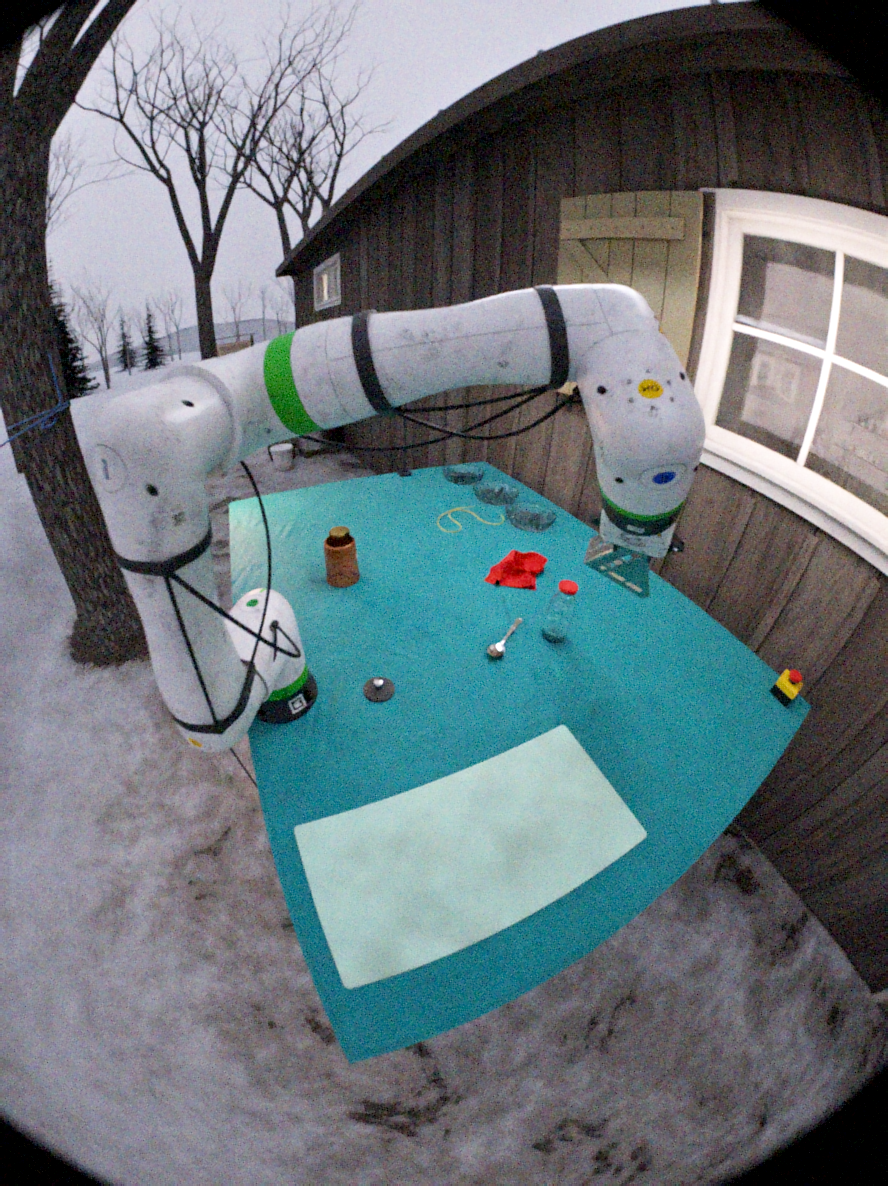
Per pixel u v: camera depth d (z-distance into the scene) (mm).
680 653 879
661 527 370
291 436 426
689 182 634
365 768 659
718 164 505
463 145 1330
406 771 656
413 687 815
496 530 1377
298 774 641
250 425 351
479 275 1770
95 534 1737
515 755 676
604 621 986
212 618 400
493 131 1132
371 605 1033
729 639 912
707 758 628
